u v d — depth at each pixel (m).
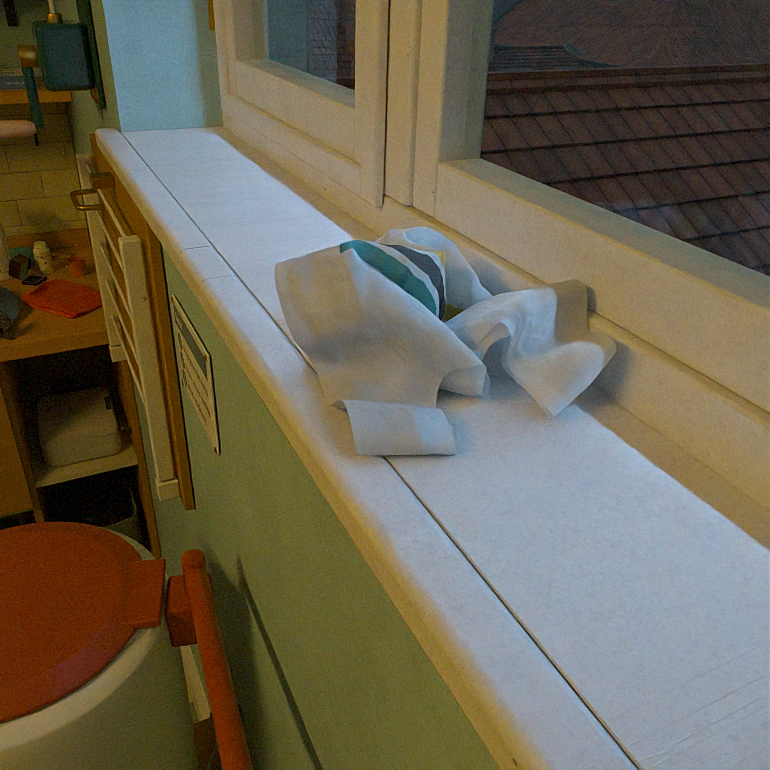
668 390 0.412
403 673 0.443
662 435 0.422
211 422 0.854
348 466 0.385
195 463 1.086
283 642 0.756
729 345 0.378
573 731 0.255
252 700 1.039
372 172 0.676
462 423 0.427
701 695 0.270
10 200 2.038
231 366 0.718
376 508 0.356
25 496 1.804
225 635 1.167
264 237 0.702
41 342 1.642
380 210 0.704
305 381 0.461
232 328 0.531
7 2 1.802
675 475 0.389
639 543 0.341
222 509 0.943
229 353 0.714
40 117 1.212
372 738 0.531
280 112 0.897
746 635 0.296
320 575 0.571
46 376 2.289
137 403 1.818
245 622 0.956
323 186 0.825
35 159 2.019
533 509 0.361
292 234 0.712
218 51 1.058
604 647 0.288
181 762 0.934
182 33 1.075
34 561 0.876
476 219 0.570
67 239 2.145
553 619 0.300
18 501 1.802
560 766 0.243
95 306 1.785
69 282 1.887
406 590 0.317
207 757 1.319
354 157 0.728
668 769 0.245
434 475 0.382
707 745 0.253
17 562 0.874
